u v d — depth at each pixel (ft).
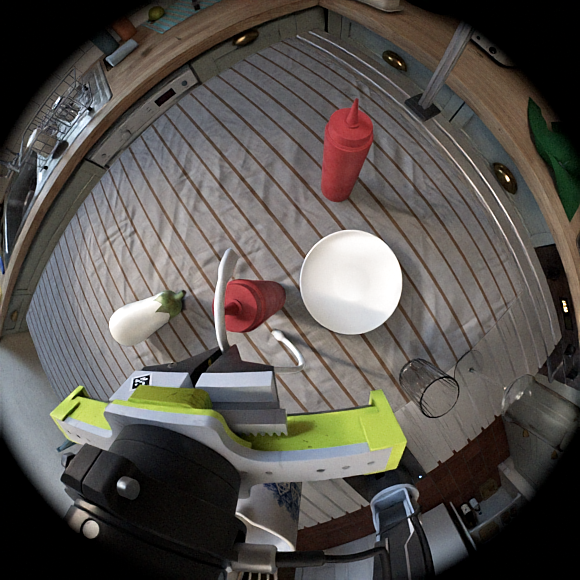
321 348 1.185
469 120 1.233
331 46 1.117
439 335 1.106
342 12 1.074
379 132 1.112
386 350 1.145
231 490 0.193
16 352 2.148
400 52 1.196
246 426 0.248
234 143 1.214
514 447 2.872
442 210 1.085
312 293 1.146
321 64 1.132
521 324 1.025
